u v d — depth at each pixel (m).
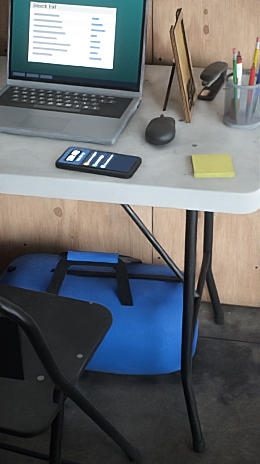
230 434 1.994
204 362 2.214
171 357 2.078
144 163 1.605
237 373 2.176
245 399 2.094
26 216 2.385
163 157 1.625
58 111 1.779
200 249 2.330
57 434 1.466
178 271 1.989
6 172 1.581
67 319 1.652
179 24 1.729
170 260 1.978
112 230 2.354
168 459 1.930
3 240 2.448
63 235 2.396
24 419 1.421
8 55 1.898
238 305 2.424
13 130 1.713
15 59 1.895
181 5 1.970
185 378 1.870
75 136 1.679
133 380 2.159
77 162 1.586
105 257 2.085
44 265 2.157
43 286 2.094
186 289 1.756
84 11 1.826
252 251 2.301
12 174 1.575
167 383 2.147
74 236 2.390
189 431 2.004
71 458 1.937
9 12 1.873
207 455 1.939
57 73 1.876
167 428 2.013
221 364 2.207
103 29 1.824
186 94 1.735
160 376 2.170
